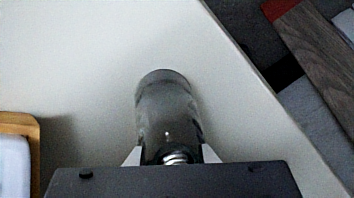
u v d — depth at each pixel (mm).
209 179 219
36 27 331
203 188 211
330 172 419
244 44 1171
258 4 1134
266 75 1195
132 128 377
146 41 345
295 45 971
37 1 323
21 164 323
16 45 336
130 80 358
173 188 212
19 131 325
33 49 339
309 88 1074
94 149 382
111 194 209
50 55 342
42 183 392
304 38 968
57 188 214
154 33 343
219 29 348
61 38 337
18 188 336
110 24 337
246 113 382
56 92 356
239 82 368
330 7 1156
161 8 335
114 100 364
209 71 361
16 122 327
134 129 377
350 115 788
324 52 911
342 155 889
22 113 354
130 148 385
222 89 369
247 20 1150
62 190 213
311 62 915
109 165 390
